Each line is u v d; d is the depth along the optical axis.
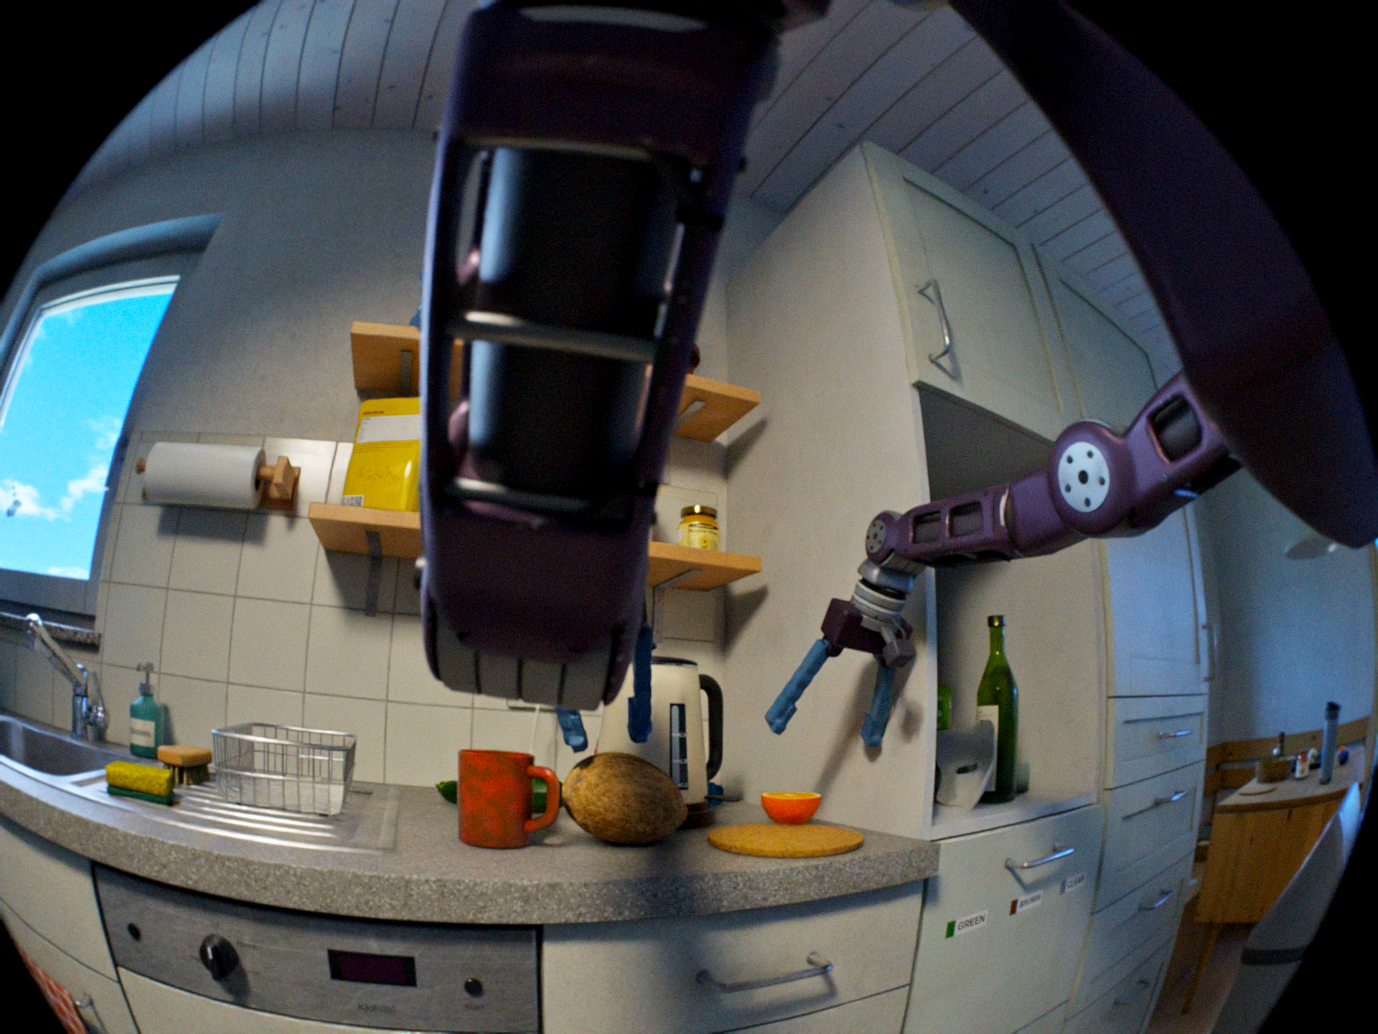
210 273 0.971
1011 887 0.762
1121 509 0.390
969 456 1.036
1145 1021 0.970
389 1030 0.450
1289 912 0.417
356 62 0.872
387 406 1.010
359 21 0.720
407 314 1.138
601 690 0.252
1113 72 0.050
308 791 0.763
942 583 1.324
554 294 0.155
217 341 0.977
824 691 0.965
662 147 0.119
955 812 0.844
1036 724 1.042
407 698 1.050
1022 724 1.075
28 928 0.263
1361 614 1.301
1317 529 0.126
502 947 0.502
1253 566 2.224
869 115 1.125
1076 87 0.066
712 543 1.142
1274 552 2.065
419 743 1.047
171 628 0.894
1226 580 2.419
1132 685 0.944
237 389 0.991
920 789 0.745
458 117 0.111
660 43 0.095
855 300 0.945
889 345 0.865
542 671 0.244
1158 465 0.349
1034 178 1.178
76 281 0.865
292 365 1.040
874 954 0.639
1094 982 0.849
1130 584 0.992
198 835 0.435
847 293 0.966
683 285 0.148
